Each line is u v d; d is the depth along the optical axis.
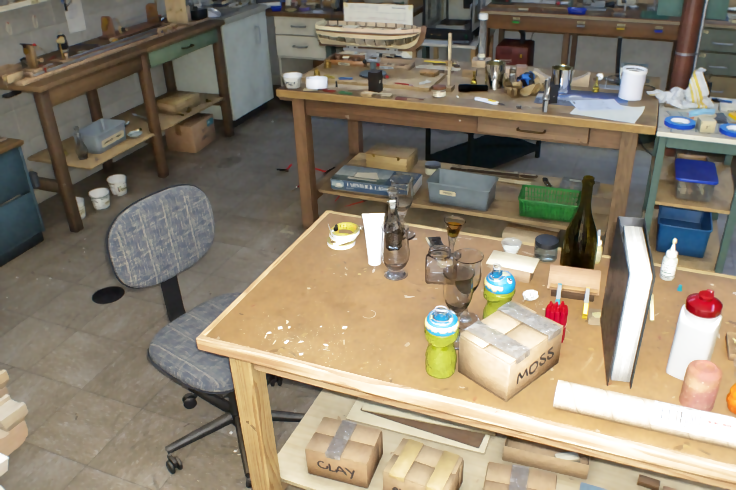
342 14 5.080
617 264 1.454
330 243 2.014
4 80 3.357
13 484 2.209
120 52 3.960
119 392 2.607
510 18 4.629
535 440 1.465
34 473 2.250
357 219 2.177
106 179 4.467
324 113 3.377
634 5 4.609
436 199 3.478
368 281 1.849
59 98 3.526
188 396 2.502
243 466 2.153
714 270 2.958
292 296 1.795
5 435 2.050
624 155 2.889
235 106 5.125
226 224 3.836
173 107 4.590
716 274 1.826
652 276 1.314
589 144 2.939
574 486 1.919
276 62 6.216
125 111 4.719
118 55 3.894
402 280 1.849
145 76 4.112
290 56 5.459
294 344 1.613
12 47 3.805
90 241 3.706
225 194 4.194
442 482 1.814
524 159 4.550
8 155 3.395
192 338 2.126
